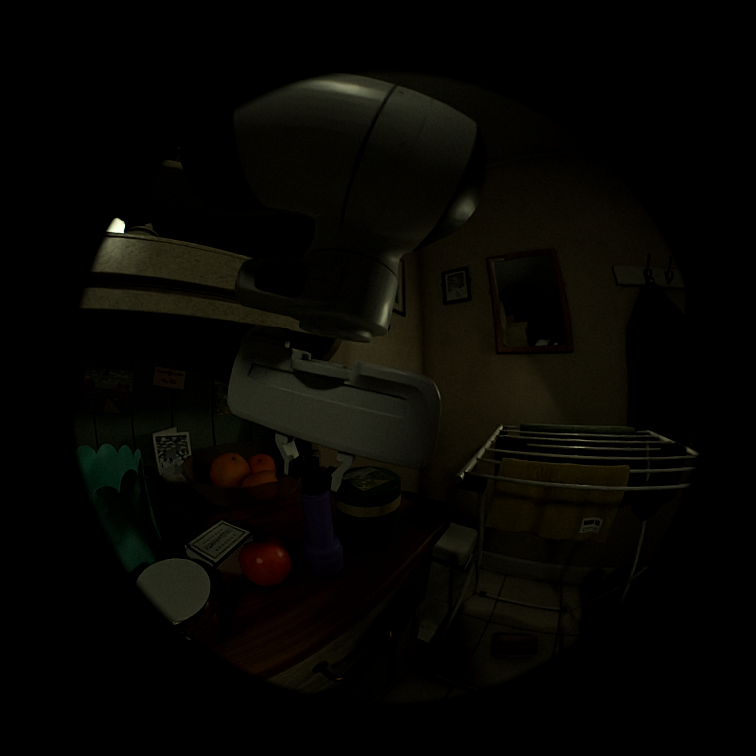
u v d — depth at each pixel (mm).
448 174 61
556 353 780
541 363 827
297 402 163
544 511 296
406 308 1087
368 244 127
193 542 124
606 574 448
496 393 968
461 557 766
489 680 217
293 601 124
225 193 60
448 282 1105
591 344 668
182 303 182
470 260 1016
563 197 613
